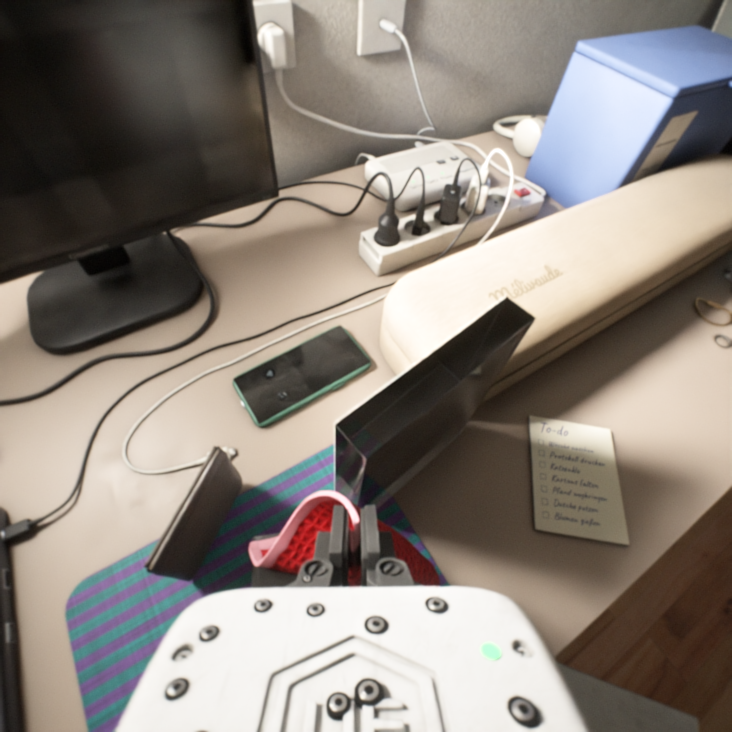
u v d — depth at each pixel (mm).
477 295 403
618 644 925
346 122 671
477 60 708
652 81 483
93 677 291
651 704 420
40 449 392
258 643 91
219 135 418
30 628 307
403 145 773
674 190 544
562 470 404
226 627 96
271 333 490
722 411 459
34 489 369
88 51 310
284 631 94
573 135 605
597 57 527
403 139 762
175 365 453
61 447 394
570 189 650
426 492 390
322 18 529
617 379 477
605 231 477
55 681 289
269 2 475
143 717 74
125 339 474
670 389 473
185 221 475
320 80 594
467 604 104
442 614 100
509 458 414
